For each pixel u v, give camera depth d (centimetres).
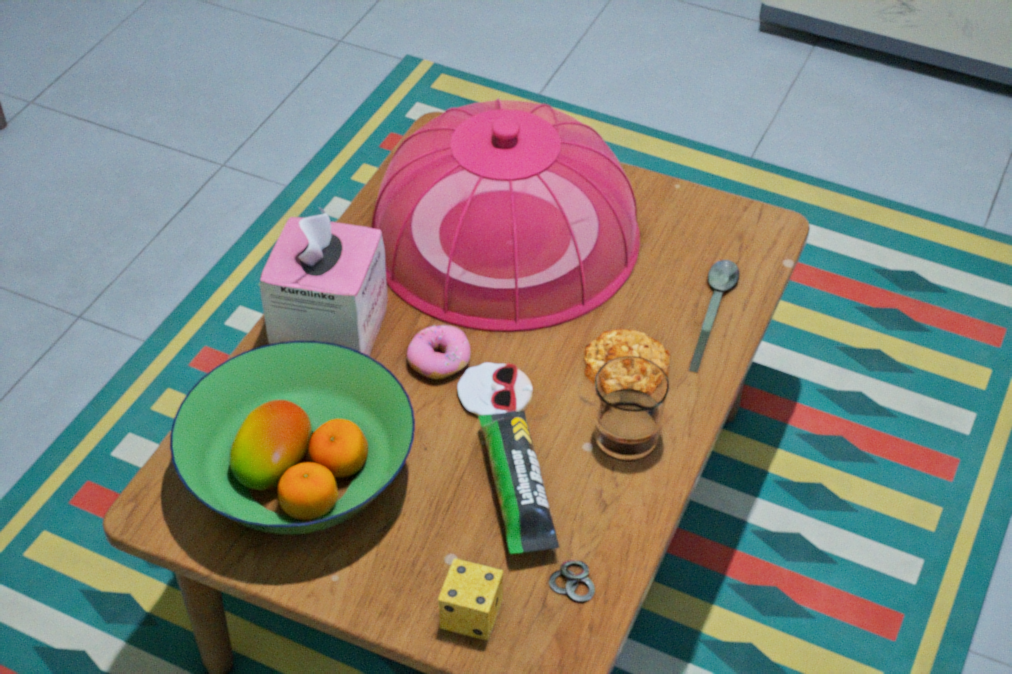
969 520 201.1
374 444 162.9
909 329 226.0
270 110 262.7
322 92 266.4
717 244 188.6
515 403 168.0
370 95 265.3
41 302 229.1
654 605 191.4
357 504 156.9
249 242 238.3
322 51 275.0
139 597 191.6
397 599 151.4
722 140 257.8
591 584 152.3
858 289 231.9
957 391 217.3
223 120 260.6
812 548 197.7
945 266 235.7
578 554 155.4
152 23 280.8
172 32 278.8
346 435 159.3
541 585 152.7
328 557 154.9
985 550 197.7
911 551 197.5
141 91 266.2
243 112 262.2
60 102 263.8
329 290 164.6
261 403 166.1
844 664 185.6
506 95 265.6
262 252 236.7
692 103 265.0
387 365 173.7
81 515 200.6
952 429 212.3
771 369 220.1
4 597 191.4
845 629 189.1
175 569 155.1
